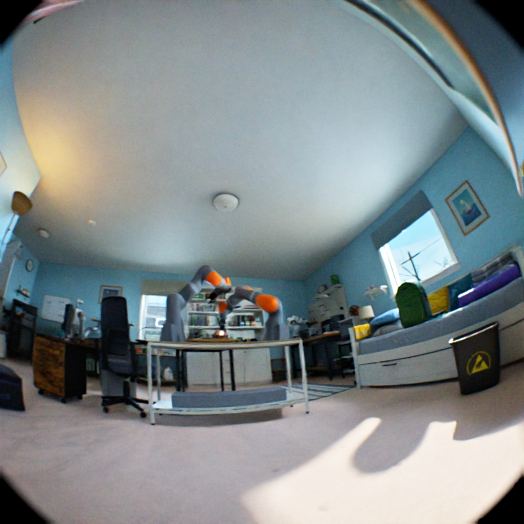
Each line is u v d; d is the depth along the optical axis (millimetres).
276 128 1750
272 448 817
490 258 1305
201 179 2253
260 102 1490
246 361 3696
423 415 699
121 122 1392
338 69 1171
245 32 892
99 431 701
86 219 2471
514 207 942
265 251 3930
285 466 605
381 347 1795
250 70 1206
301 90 1387
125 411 1263
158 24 680
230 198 2501
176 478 464
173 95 1306
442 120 1390
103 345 1350
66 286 3394
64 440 409
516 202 905
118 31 597
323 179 2393
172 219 2832
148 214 2656
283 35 924
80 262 3595
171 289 4257
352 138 1838
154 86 1181
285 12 732
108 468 376
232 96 1414
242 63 1143
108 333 1414
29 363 1702
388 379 1581
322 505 296
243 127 1716
